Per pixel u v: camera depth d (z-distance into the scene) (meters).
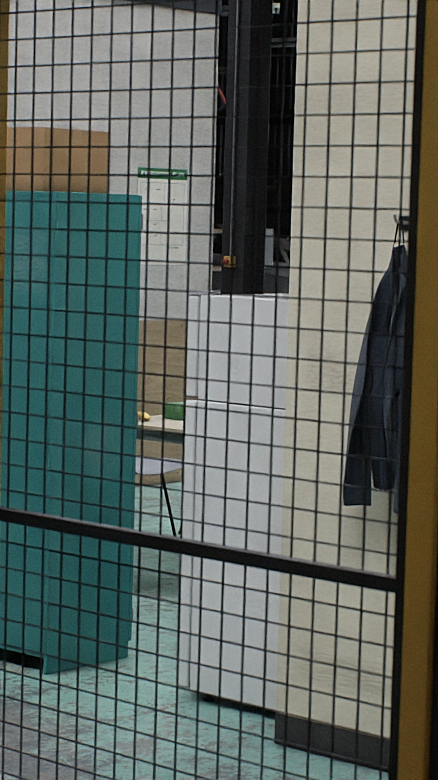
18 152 7.303
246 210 14.621
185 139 12.442
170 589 8.982
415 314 3.021
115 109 11.945
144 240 12.226
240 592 6.749
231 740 6.410
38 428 7.213
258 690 6.716
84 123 11.755
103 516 7.412
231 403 6.749
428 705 3.050
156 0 12.123
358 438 5.974
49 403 7.168
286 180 27.241
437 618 3.036
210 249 3.330
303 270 6.207
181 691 7.054
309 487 6.233
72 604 7.324
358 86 6.027
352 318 6.086
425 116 2.990
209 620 6.852
